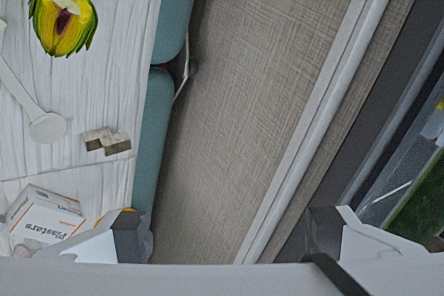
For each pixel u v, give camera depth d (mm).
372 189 461
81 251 96
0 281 63
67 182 639
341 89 401
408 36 339
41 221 587
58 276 66
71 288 63
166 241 977
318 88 409
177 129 809
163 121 687
